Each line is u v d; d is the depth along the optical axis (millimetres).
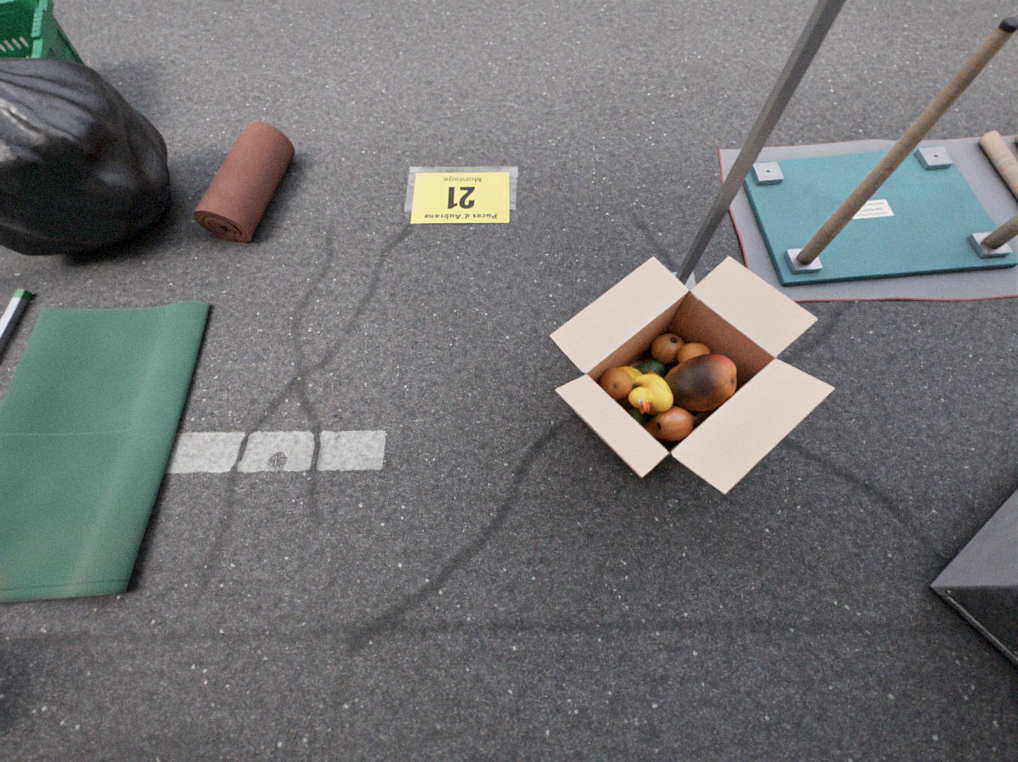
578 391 851
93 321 1219
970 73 796
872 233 1283
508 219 1367
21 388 1122
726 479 781
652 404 952
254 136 1360
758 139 831
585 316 947
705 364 923
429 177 1445
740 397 872
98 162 1125
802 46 699
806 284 1243
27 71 1076
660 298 970
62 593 936
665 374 1138
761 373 895
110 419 1112
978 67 785
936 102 850
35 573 963
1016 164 1349
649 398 941
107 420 1111
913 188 1347
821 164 1397
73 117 1070
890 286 1233
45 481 1051
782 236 1287
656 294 973
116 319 1231
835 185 1360
